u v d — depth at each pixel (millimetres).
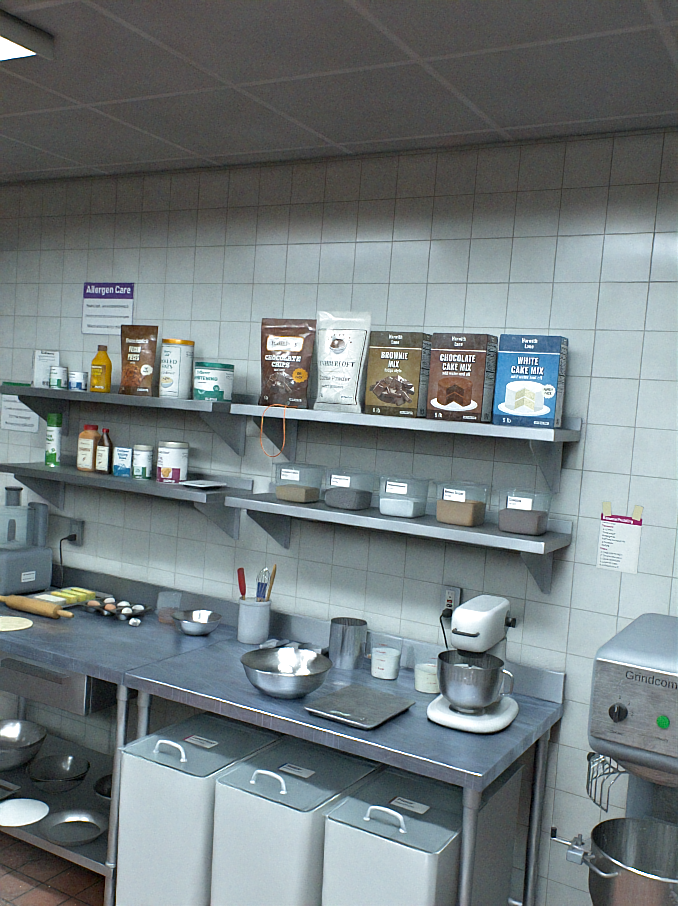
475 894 2660
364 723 2590
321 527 3448
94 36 2407
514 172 3045
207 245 3702
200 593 3749
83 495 4076
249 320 3602
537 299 3011
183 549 3791
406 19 2153
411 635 3264
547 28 2149
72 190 4078
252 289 3592
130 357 3701
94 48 2491
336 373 3192
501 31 2183
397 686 3023
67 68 2666
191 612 3589
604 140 2896
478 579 3131
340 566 3409
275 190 3530
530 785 3051
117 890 2871
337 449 3407
